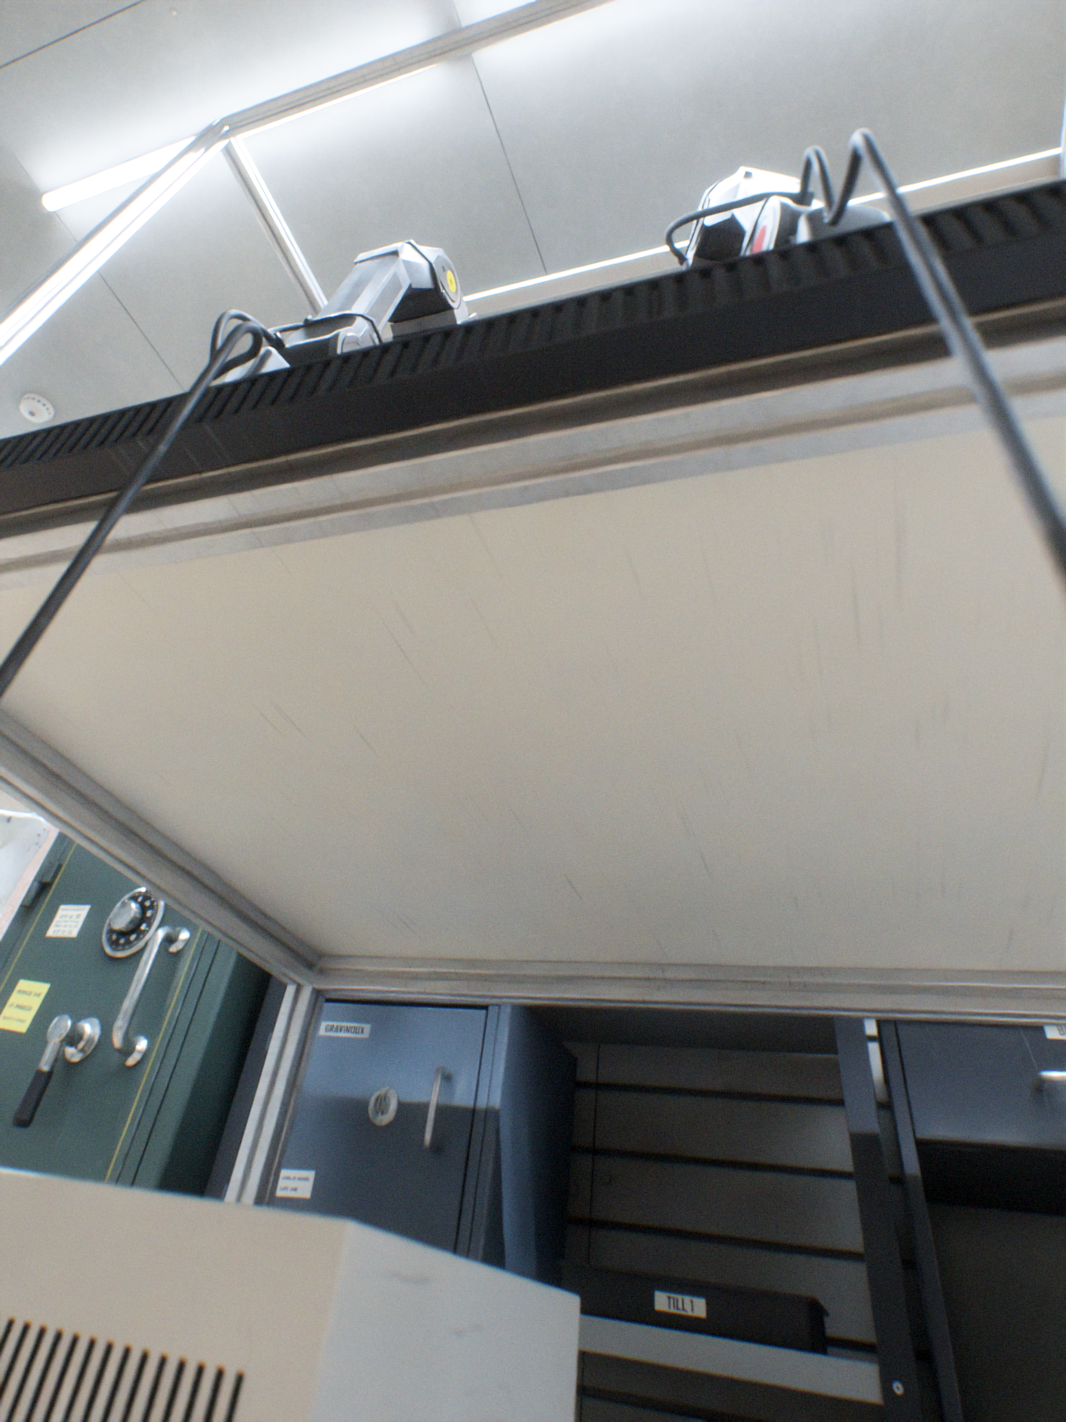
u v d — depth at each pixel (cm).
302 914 110.6
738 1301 94.5
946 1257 119.4
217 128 131.9
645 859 84.4
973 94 169.8
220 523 50.8
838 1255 125.6
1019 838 71.8
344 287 77.6
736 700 62.6
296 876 100.8
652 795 74.7
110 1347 35.7
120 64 188.2
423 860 92.0
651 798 75.1
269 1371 33.4
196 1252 37.3
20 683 75.6
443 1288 42.7
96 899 153.8
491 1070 116.9
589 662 61.6
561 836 83.1
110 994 138.2
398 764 76.8
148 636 67.1
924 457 44.5
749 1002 99.3
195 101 192.0
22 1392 35.6
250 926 110.1
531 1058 126.3
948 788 67.5
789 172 185.9
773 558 51.4
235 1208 38.0
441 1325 42.0
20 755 81.9
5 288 236.8
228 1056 130.7
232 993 133.8
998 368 35.3
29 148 205.5
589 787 75.2
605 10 168.1
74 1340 36.4
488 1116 112.7
